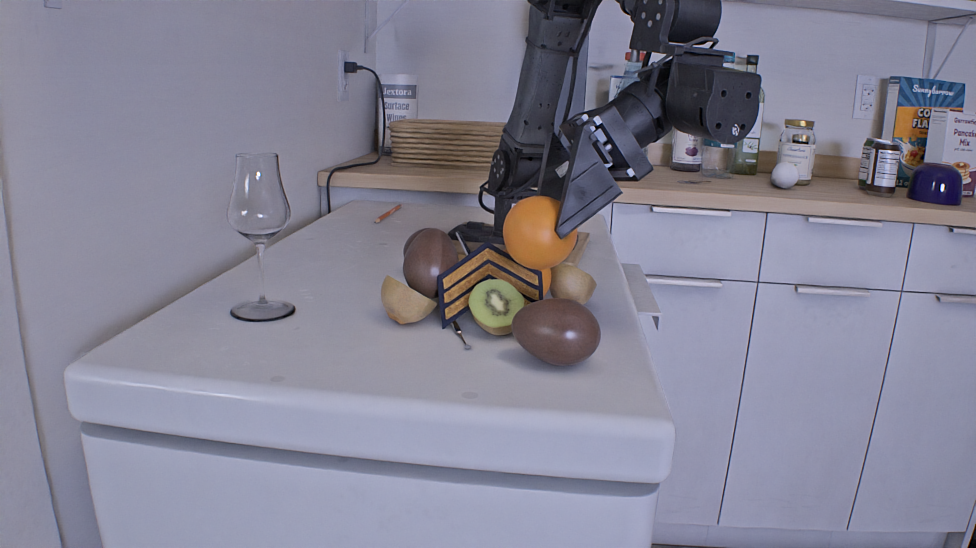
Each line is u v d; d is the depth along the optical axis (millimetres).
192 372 558
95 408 556
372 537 557
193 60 900
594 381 580
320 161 1458
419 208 1336
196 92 917
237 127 1054
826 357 1444
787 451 1506
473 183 1409
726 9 1717
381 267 906
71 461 689
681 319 1456
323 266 899
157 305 857
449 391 550
